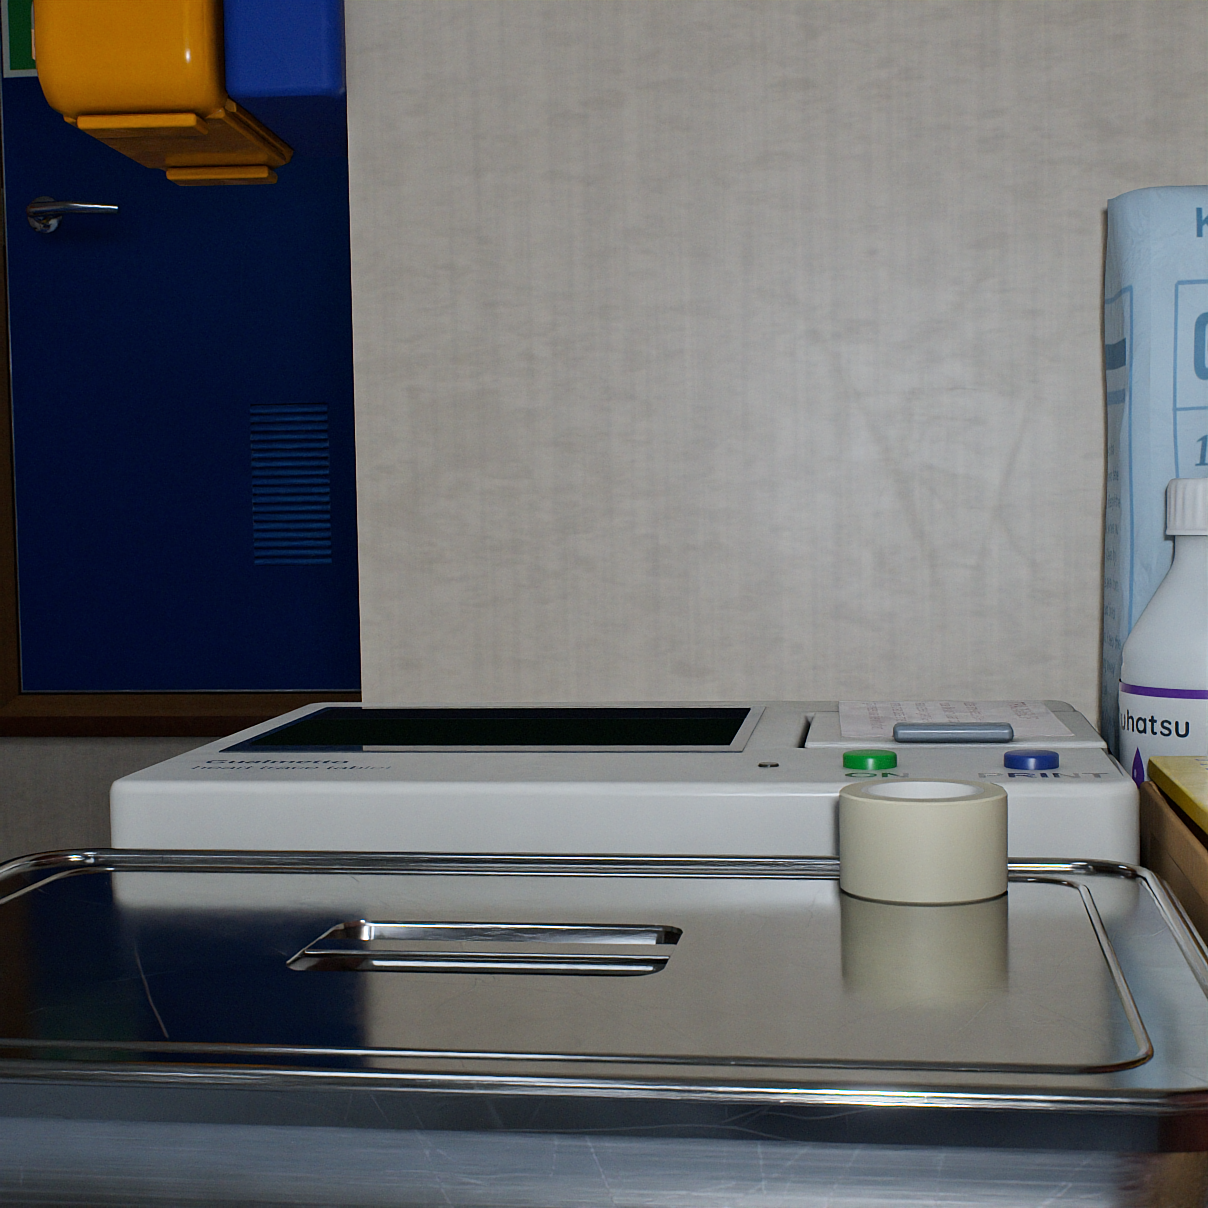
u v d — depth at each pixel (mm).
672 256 844
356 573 2893
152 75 832
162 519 2926
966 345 830
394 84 855
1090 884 522
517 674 863
